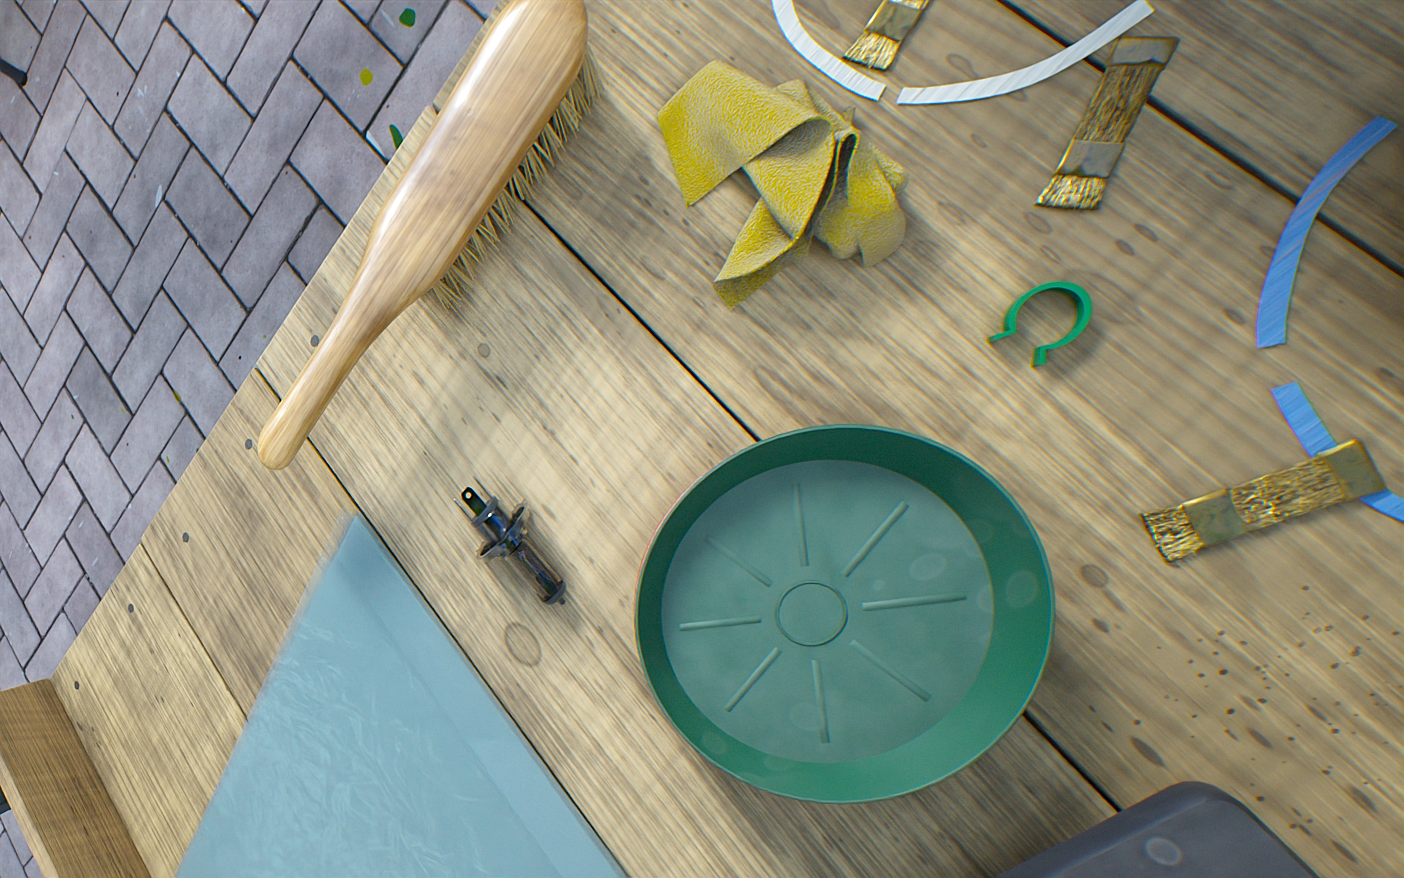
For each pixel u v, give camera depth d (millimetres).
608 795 487
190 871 702
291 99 1379
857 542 385
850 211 381
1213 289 330
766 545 407
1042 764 370
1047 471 363
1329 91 309
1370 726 313
